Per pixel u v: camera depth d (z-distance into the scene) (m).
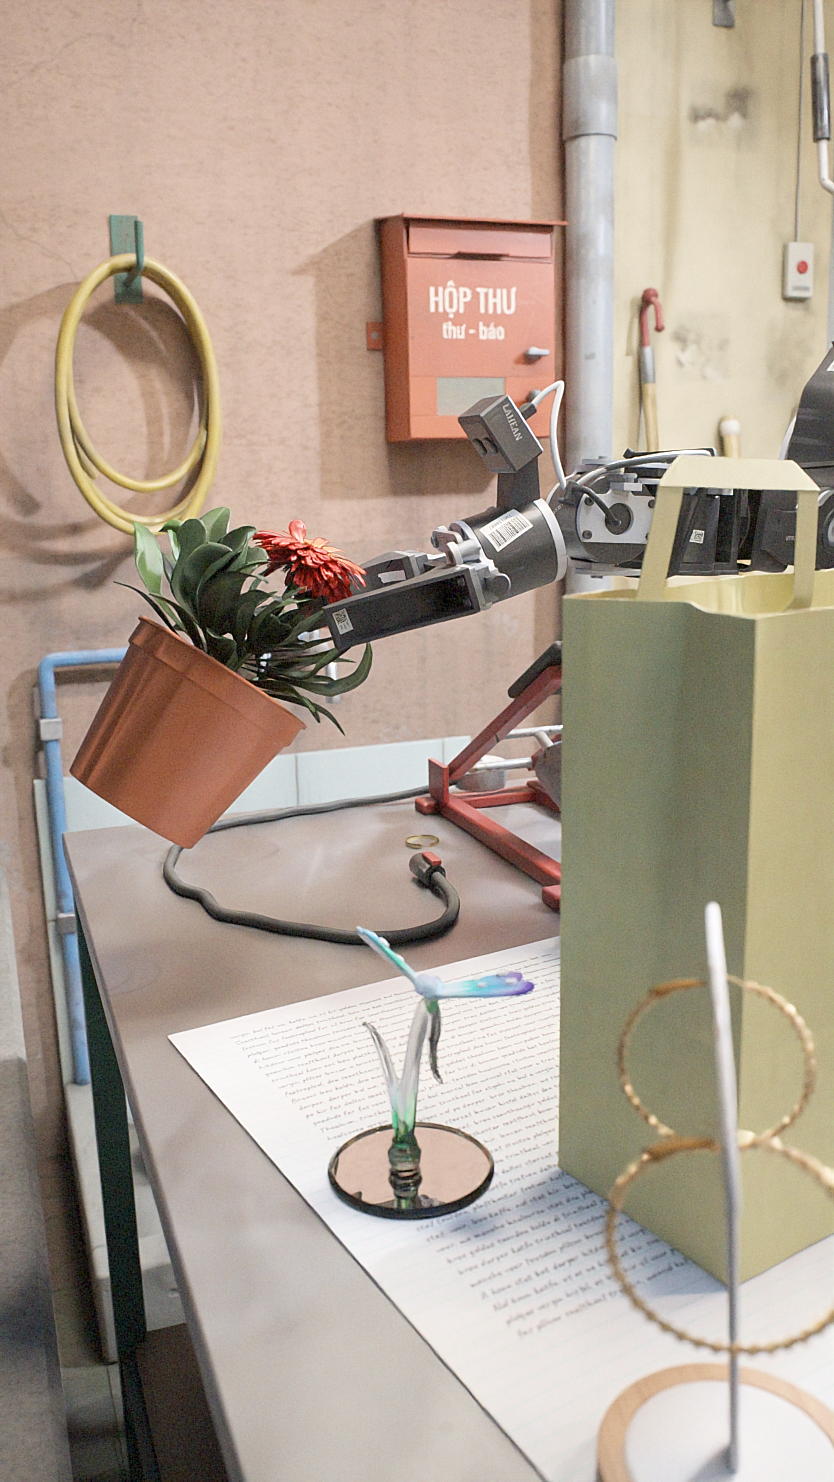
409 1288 0.468
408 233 1.825
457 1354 0.432
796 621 0.424
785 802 0.435
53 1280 1.619
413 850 1.023
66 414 1.582
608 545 0.752
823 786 0.443
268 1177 0.549
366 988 0.746
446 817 1.113
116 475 1.664
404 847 1.032
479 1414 0.406
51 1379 0.757
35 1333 0.796
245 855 1.020
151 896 0.925
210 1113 0.606
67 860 1.036
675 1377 0.389
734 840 0.431
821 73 1.725
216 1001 0.737
